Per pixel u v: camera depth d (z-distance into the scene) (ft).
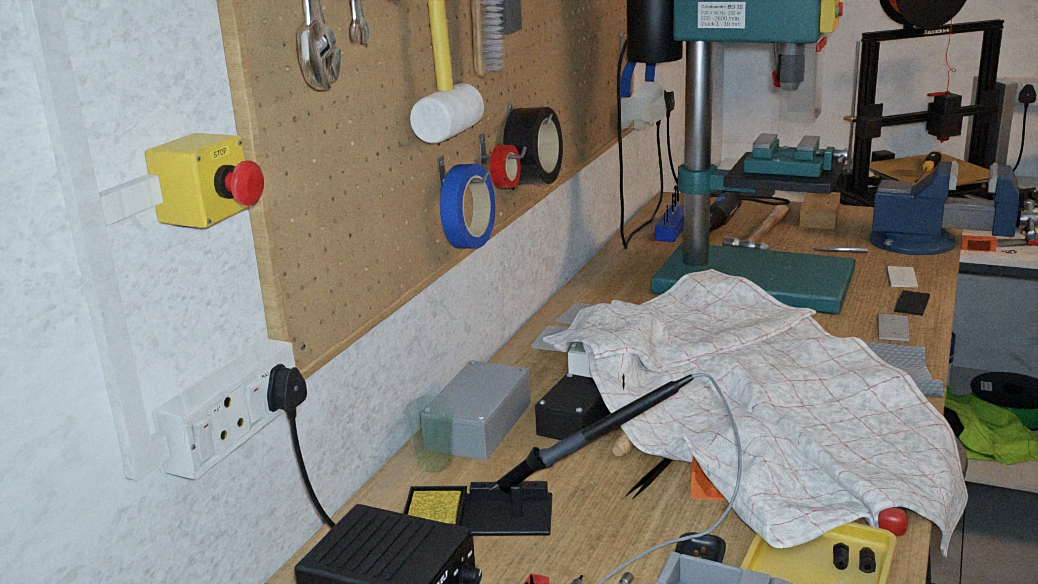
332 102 3.660
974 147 8.259
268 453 3.623
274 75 3.340
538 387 4.868
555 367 5.056
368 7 3.806
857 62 7.815
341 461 4.079
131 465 2.961
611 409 4.386
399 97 4.084
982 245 7.158
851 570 3.491
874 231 6.555
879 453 4.124
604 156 6.633
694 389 4.728
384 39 3.933
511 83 5.056
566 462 4.239
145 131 2.911
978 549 8.005
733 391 4.683
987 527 8.260
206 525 3.353
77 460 2.814
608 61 6.350
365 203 3.938
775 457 3.997
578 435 3.744
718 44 9.189
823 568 3.508
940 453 4.148
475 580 3.257
